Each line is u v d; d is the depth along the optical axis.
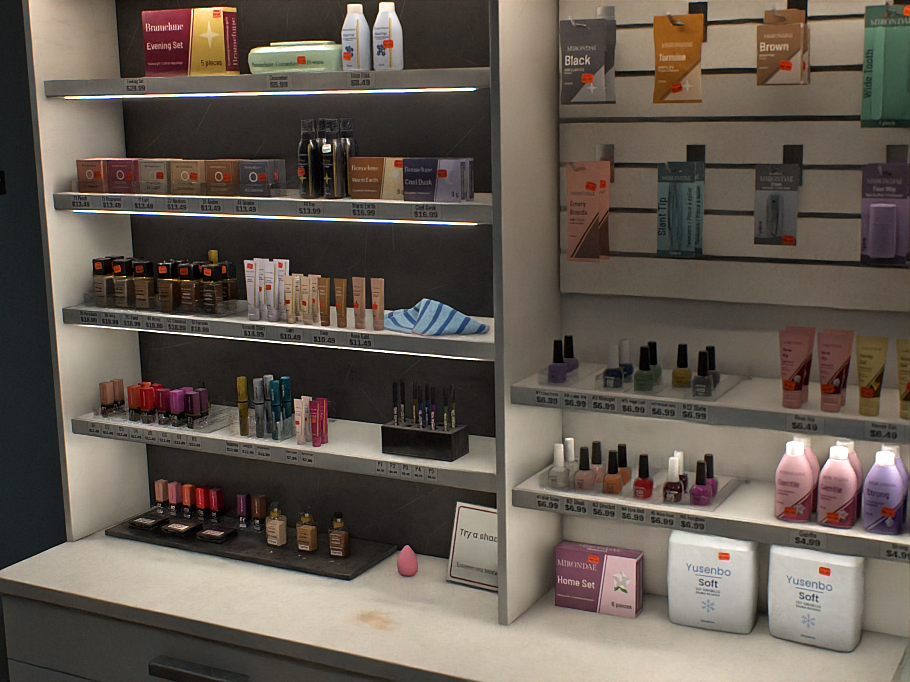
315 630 2.209
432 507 2.525
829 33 1.996
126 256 2.749
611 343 2.284
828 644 2.088
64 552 2.614
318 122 2.328
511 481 2.179
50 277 2.565
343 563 2.485
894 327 2.050
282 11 2.480
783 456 1.986
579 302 2.298
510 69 2.061
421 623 2.229
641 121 2.176
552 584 2.372
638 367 2.264
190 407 2.529
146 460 2.853
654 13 2.119
